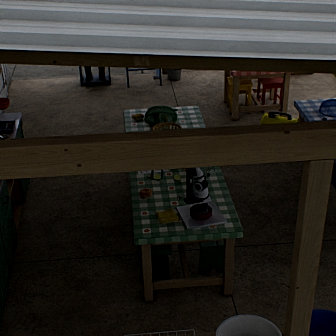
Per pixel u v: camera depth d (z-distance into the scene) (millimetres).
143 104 8453
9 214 5254
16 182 5942
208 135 2222
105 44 1746
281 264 5331
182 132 2248
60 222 5961
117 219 5987
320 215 2458
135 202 4927
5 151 2169
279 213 6027
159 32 1914
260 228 5809
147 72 9549
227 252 4740
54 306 4919
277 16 2182
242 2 2233
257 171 6763
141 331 4658
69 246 5617
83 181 6643
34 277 5241
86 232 5805
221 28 2001
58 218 6023
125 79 9302
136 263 5379
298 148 2281
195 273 5245
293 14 2224
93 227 5875
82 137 2227
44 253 5532
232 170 6793
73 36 1735
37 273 5287
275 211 6059
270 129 2256
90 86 9076
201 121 6251
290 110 8183
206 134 2230
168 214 4730
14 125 5897
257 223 5883
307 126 2273
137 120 6302
